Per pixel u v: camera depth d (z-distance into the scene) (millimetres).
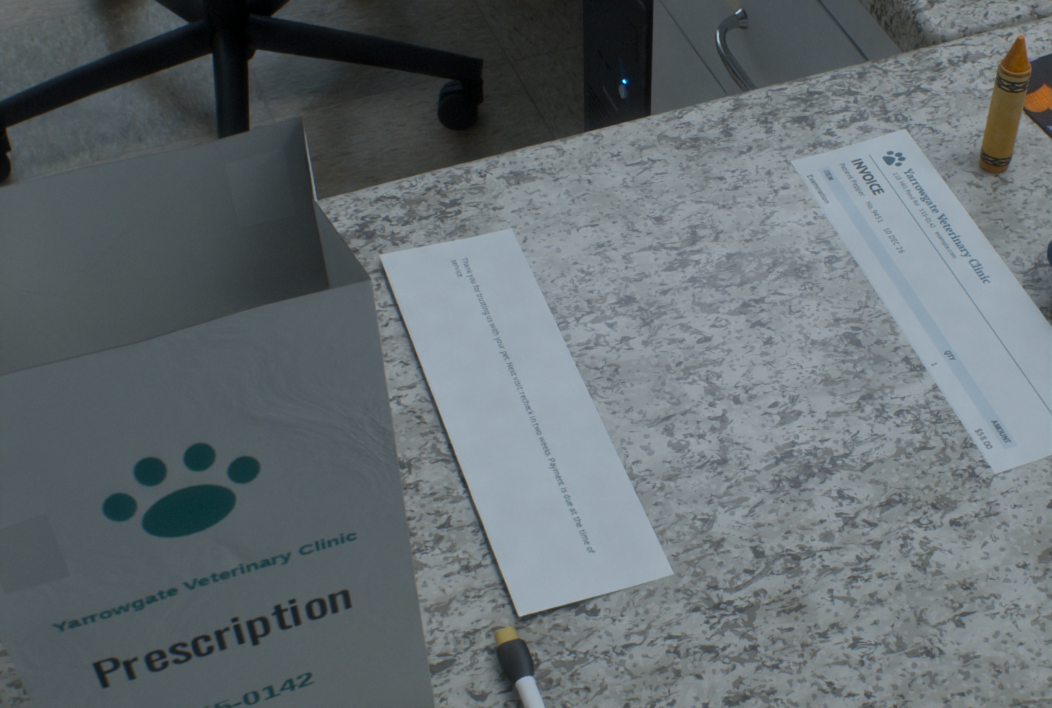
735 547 687
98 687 522
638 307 779
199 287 524
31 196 475
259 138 493
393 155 1990
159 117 2022
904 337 773
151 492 472
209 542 497
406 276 783
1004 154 845
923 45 949
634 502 701
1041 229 828
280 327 449
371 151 1994
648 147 858
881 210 831
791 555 685
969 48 928
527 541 682
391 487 514
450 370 744
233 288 531
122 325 521
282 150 501
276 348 454
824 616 665
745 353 762
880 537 693
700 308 780
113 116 2020
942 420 739
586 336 765
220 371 451
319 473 496
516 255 800
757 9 1332
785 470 716
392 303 775
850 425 735
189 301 526
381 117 2038
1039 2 961
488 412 729
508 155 850
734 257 805
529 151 852
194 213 502
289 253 530
